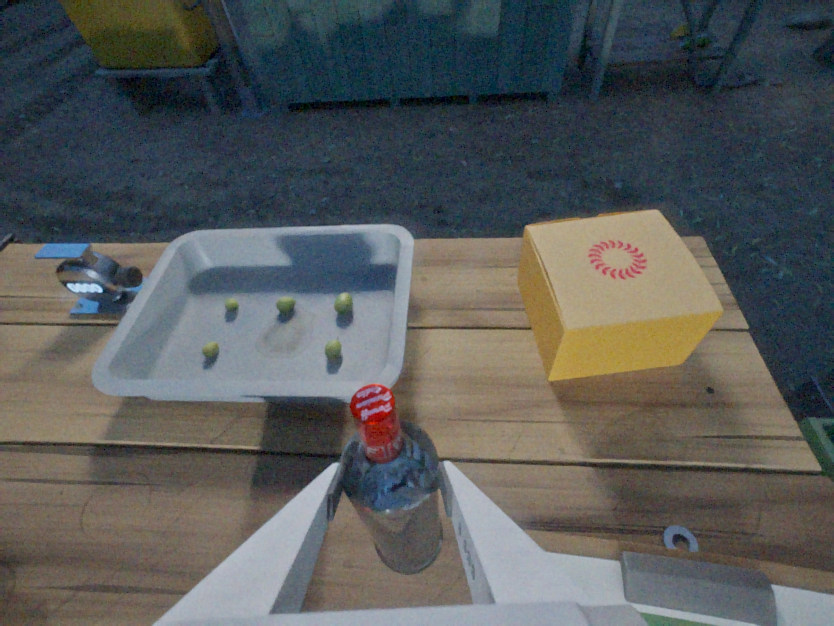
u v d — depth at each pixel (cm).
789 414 34.7
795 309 144.5
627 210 182.5
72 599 30.4
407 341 42.1
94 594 30.4
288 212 199.4
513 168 207.9
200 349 42.9
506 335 41.7
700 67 258.5
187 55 243.2
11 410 40.5
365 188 206.4
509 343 41.1
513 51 225.6
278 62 237.7
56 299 49.5
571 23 213.9
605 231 37.6
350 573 30.0
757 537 29.5
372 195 202.5
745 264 158.6
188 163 234.0
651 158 204.9
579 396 37.1
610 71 265.0
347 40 226.5
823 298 146.4
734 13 302.3
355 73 239.7
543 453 34.3
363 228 45.5
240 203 206.6
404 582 29.4
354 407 12.9
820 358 132.6
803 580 27.6
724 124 218.0
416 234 182.9
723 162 198.5
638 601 27.3
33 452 37.6
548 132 226.3
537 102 247.4
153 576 30.8
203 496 34.1
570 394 37.3
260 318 44.8
